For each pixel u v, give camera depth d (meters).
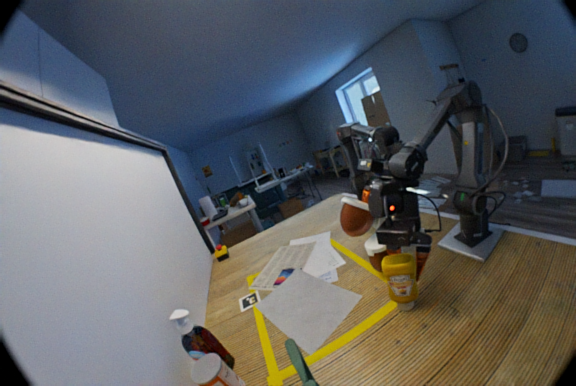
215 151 6.327
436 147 2.759
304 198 4.738
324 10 1.565
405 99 2.910
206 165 6.276
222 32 1.394
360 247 0.715
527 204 1.291
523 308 0.228
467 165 0.434
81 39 0.688
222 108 3.451
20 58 0.248
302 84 4.017
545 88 1.478
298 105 6.339
